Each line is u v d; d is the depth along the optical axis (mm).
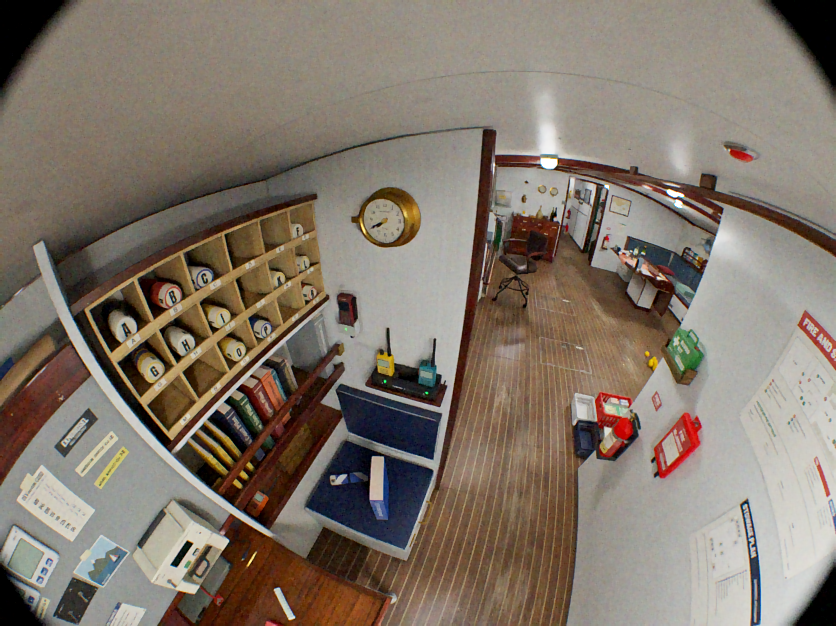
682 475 618
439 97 279
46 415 111
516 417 2106
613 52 94
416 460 1396
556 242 5452
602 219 4761
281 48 97
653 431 929
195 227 473
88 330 306
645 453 933
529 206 5246
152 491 312
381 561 1182
